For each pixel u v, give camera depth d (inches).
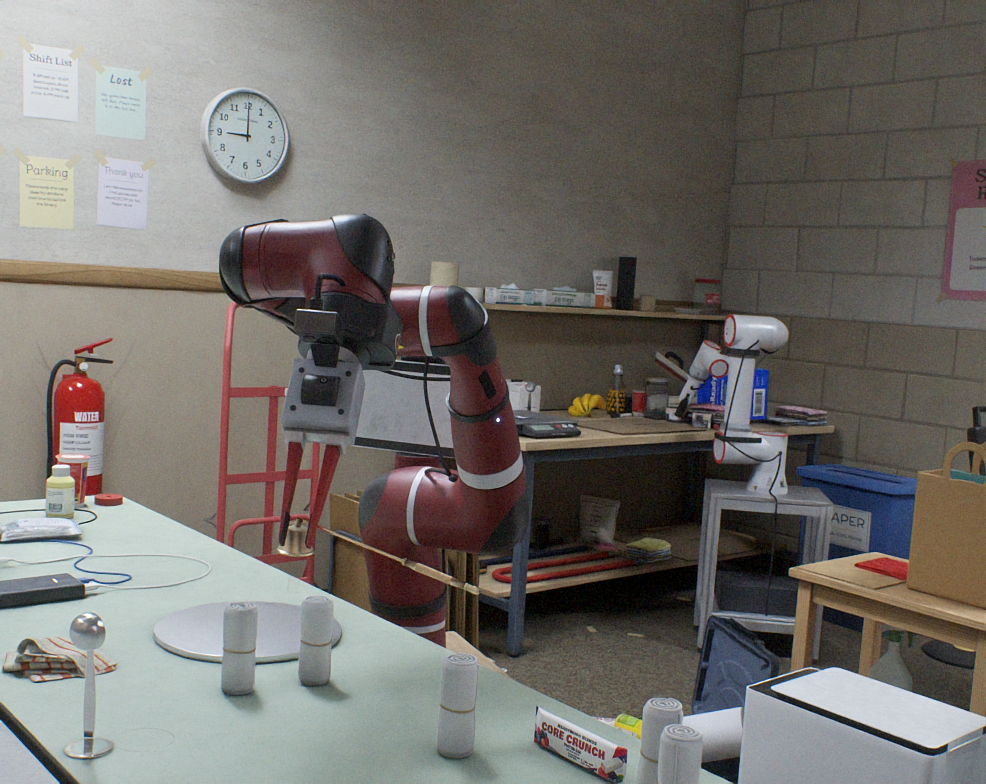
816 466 187.12
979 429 137.20
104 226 139.78
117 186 140.17
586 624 171.98
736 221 215.18
